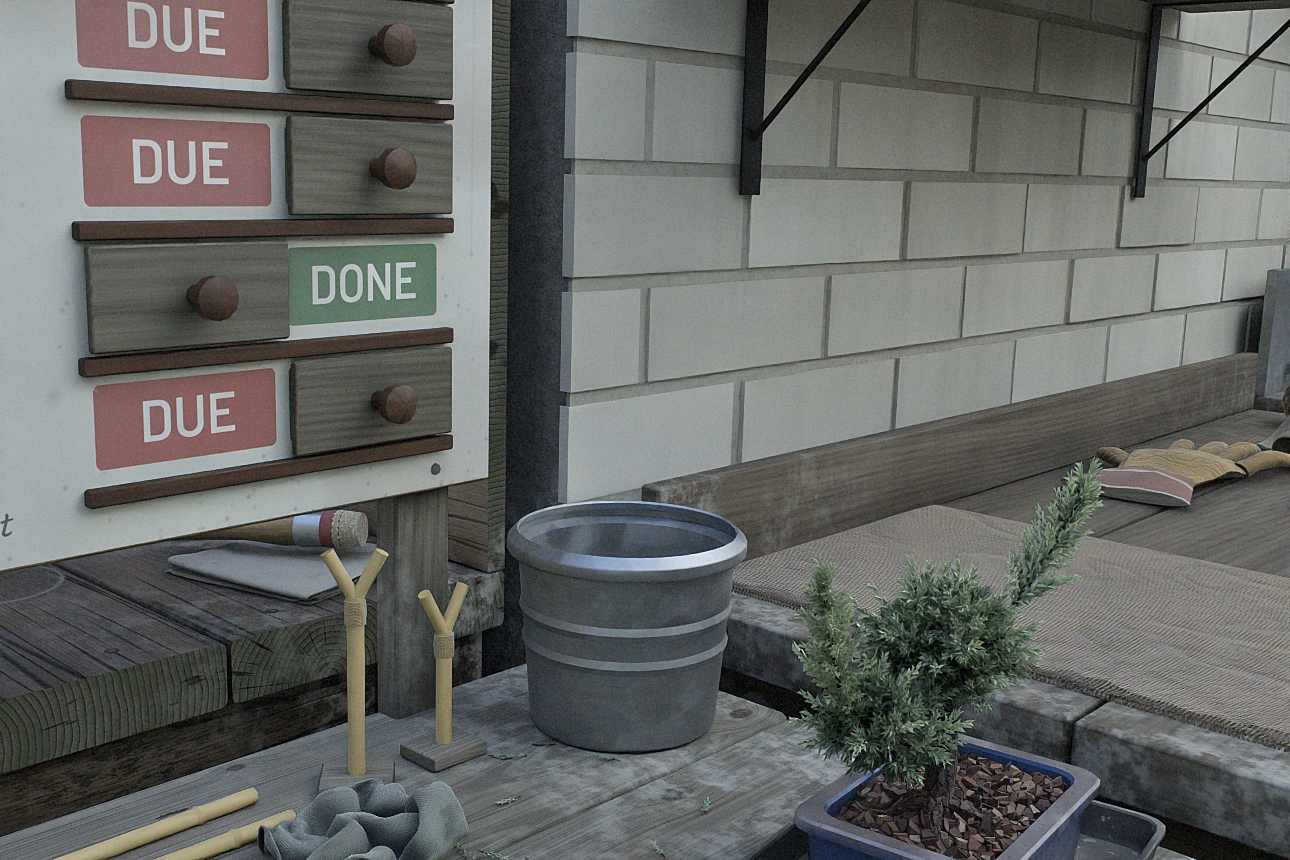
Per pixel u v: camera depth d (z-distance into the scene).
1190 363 1.690
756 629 0.856
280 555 0.918
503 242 0.874
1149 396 1.473
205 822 0.643
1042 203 1.345
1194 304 1.665
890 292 1.164
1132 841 0.640
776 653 0.847
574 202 0.876
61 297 0.582
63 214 0.578
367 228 0.684
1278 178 1.824
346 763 0.692
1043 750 0.732
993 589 0.929
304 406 0.669
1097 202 1.434
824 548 1.018
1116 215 1.473
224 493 0.654
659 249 0.942
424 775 0.699
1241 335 1.807
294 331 0.669
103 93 0.576
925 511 1.137
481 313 0.756
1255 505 1.209
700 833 0.647
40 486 0.587
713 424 1.016
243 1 0.624
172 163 0.610
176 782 0.683
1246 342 1.824
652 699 0.722
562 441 0.910
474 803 0.670
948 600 0.541
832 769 0.720
